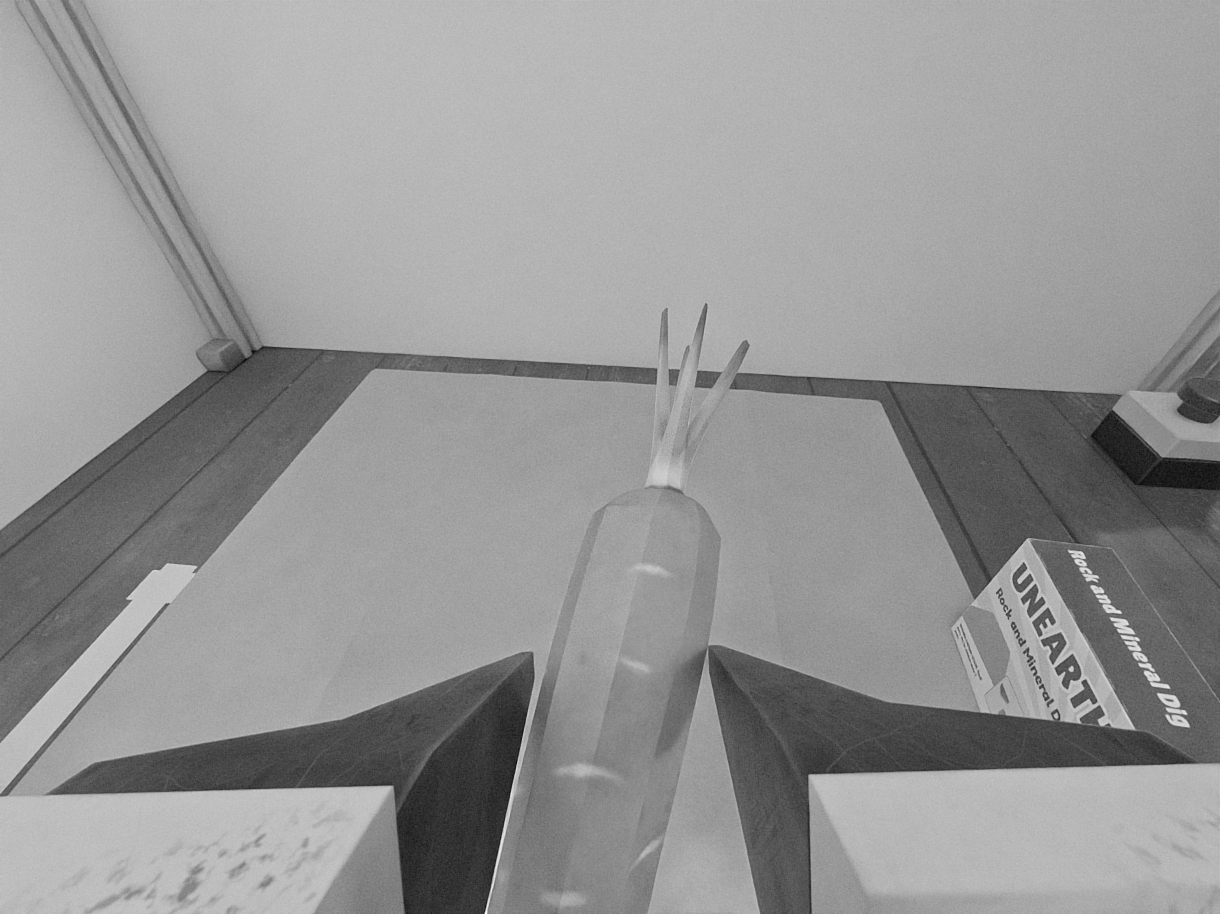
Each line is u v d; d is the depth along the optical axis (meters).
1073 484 0.441
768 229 0.469
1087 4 0.350
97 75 0.423
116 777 0.052
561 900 0.076
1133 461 0.443
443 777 0.056
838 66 0.386
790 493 0.432
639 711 0.087
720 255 0.489
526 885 0.080
